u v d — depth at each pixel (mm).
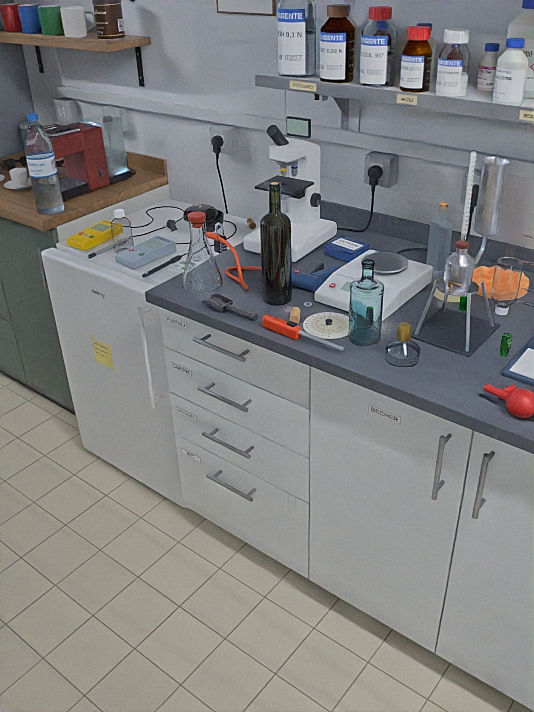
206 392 1820
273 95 2129
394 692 1787
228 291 1790
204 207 2216
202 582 2112
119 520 2344
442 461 1464
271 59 2076
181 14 2215
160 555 2208
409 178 1960
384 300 1639
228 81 2215
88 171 2388
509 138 1732
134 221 2372
